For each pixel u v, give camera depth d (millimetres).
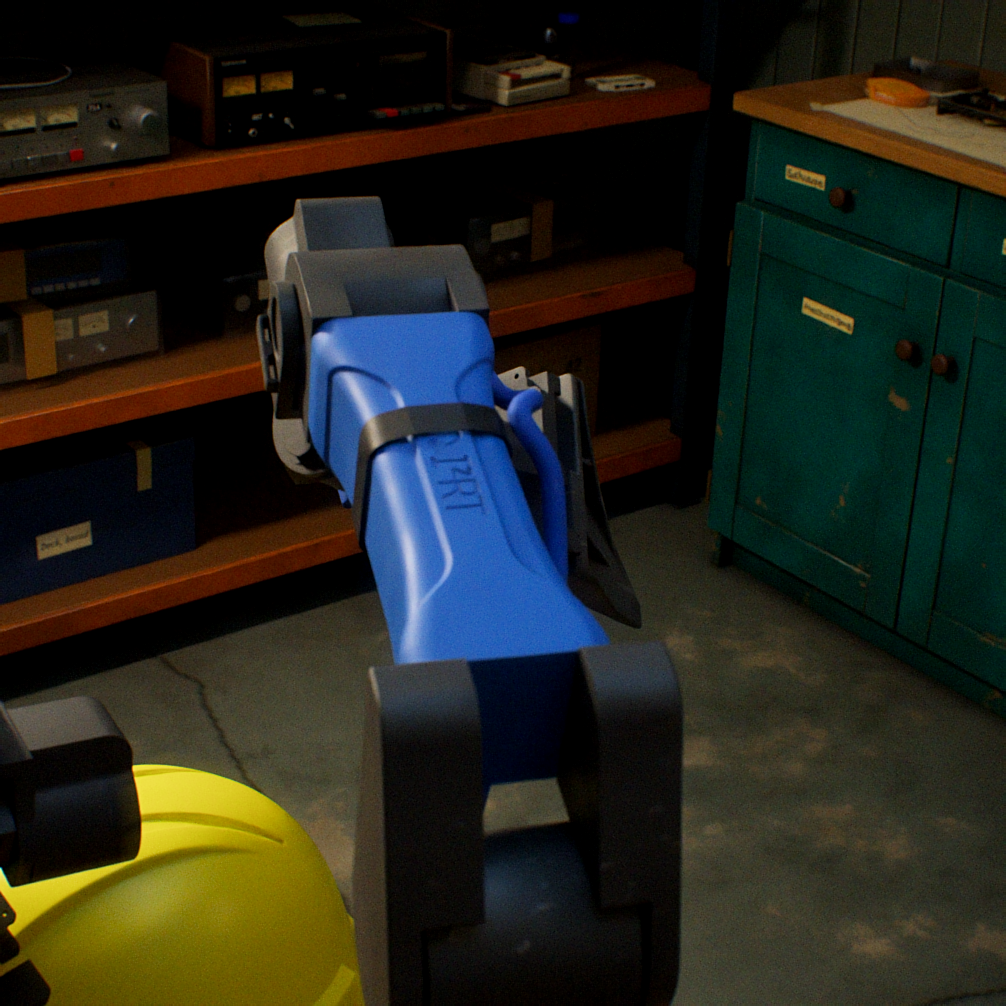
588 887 584
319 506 3293
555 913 579
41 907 983
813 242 3030
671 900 581
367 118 2960
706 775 2836
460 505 624
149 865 999
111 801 805
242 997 1000
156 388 2884
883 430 3008
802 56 3673
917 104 3017
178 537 3101
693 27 3900
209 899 999
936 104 2961
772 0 3705
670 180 4039
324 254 731
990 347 2796
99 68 2787
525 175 3488
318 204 813
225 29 2953
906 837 2709
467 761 554
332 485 803
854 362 3025
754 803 2774
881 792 2809
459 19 3574
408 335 695
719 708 3007
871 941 2498
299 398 745
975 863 2659
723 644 3190
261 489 3347
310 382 713
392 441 650
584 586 858
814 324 3078
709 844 2680
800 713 3001
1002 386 2794
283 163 2870
